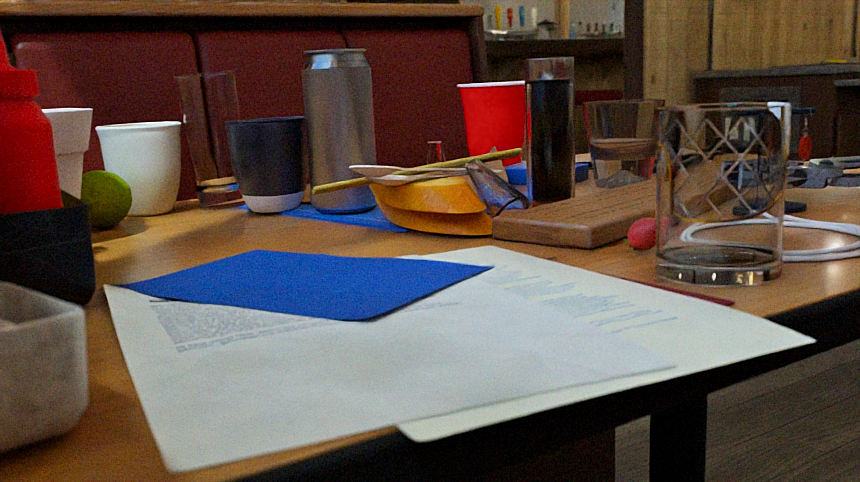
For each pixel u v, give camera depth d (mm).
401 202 706
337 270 577
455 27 1767
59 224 489
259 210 857
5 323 343
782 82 3600
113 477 287
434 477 325
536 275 541
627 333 413
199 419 332
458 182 707
